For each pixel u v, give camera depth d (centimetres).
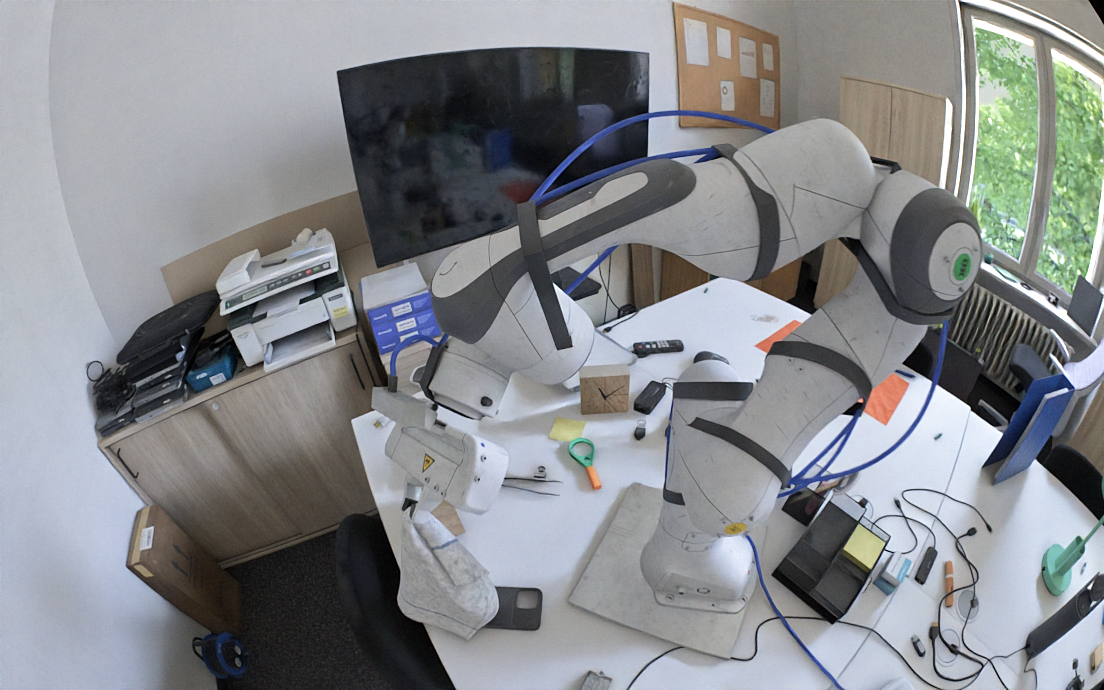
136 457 95.4
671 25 170.7
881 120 166.9
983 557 44.5
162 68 76.5
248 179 120.8
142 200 97.1
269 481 129.3
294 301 109.3
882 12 138.0
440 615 54.7
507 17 136.5
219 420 109.4
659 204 27.6
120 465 90.7
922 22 114.7
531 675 51.7
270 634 112.1
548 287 32.8
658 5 161.0
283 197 132.1
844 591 50.2
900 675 34.5
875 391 96.9
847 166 23.3
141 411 89.2
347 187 144.1
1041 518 40.3
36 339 55.8
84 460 71.5
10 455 33.9
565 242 30.0
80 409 76.5
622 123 37.0
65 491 56.0
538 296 33.5
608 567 66.5
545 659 54.0
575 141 140.1
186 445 106.8
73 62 43.2
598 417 101.7
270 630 113.7
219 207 118.9
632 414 101.3
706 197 27.4
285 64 105.9
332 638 115.2
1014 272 142.1
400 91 101.4
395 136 108.9
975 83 111.6
